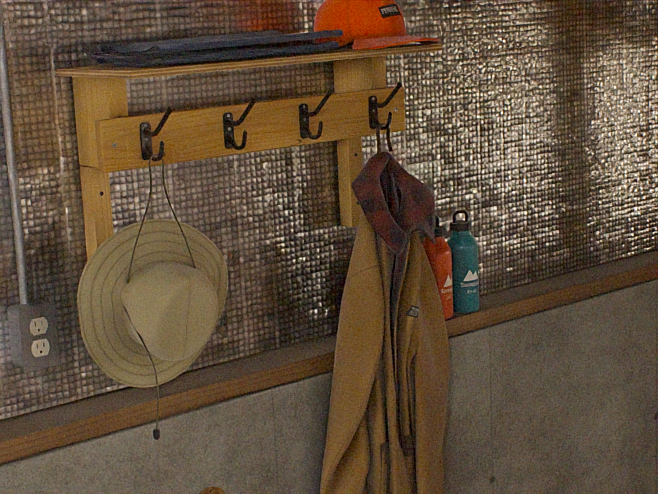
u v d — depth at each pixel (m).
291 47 2.368
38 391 2.369
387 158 2.593
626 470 3.349
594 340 3.201
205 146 2.365
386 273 2.603
